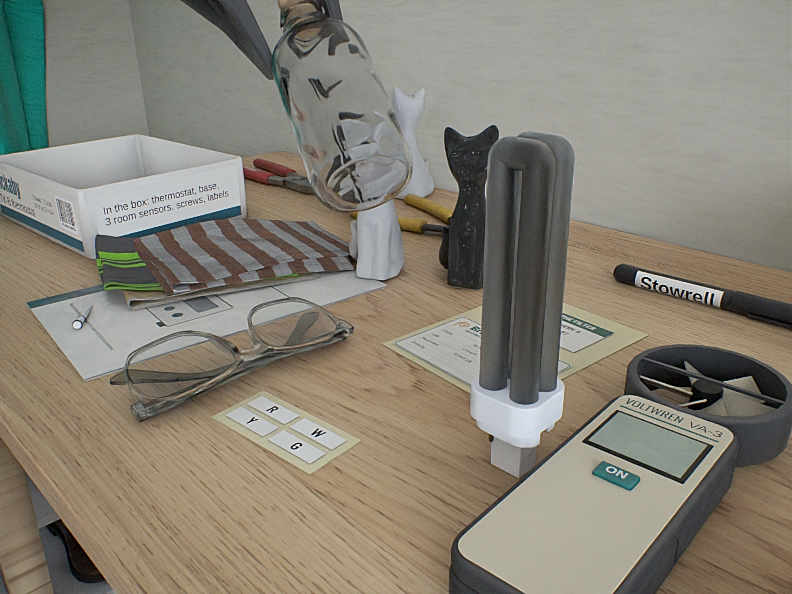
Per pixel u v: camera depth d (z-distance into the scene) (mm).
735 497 300
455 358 416
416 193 735
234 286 516
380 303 495
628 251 585
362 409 369
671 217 615
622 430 297
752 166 554
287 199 753
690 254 576
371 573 265
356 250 554
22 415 370
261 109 1036
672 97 585
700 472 271
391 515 294
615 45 609
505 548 236
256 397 381
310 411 368
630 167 630
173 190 621
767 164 545
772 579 258
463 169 486
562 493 261
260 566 269
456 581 237
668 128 595
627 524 245
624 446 286
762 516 289
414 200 710
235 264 531
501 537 241
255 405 372
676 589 255
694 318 464
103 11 1224
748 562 266
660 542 238
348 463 327
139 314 480
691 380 348
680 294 489
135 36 1266
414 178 730
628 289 511
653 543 237
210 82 1121
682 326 453
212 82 1116
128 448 341
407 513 295
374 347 434
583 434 296
